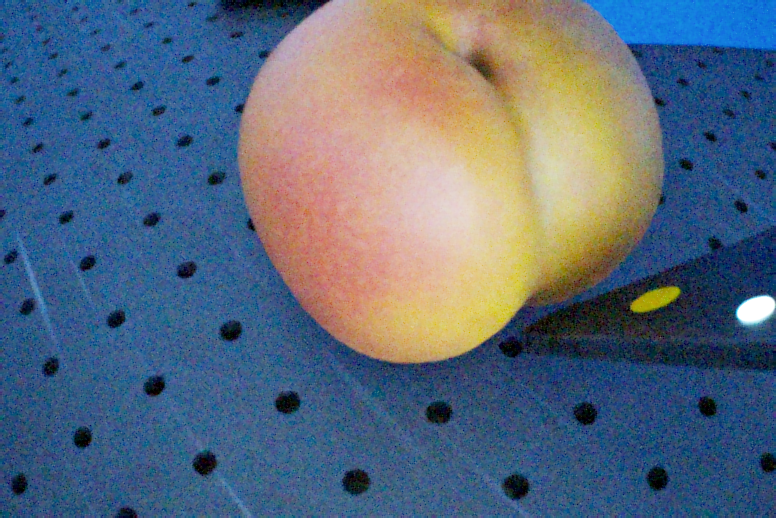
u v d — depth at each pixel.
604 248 0.098
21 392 0.123
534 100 0.089
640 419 0.120
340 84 0.080
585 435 0.119
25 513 0.103
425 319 0.089
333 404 0.125
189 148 0.180
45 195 0.169
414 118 0.077
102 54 0.225
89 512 0.106
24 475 0.109
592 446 0.117
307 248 0.087
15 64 0.231
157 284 0.146
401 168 0.076
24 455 0.112
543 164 0.088
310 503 0.111
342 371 0.131
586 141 0.087
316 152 0.080
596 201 0.090
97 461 0.114
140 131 0.187
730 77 0.211
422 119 0.077
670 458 0.114
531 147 0.088
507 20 0.094
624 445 0.117
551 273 0.101
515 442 0.119
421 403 0.125
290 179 0.084
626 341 0.080
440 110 0.078
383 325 0.091
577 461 0.115
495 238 0.083
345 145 0.078
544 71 0.089
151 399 0.125
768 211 0.161
